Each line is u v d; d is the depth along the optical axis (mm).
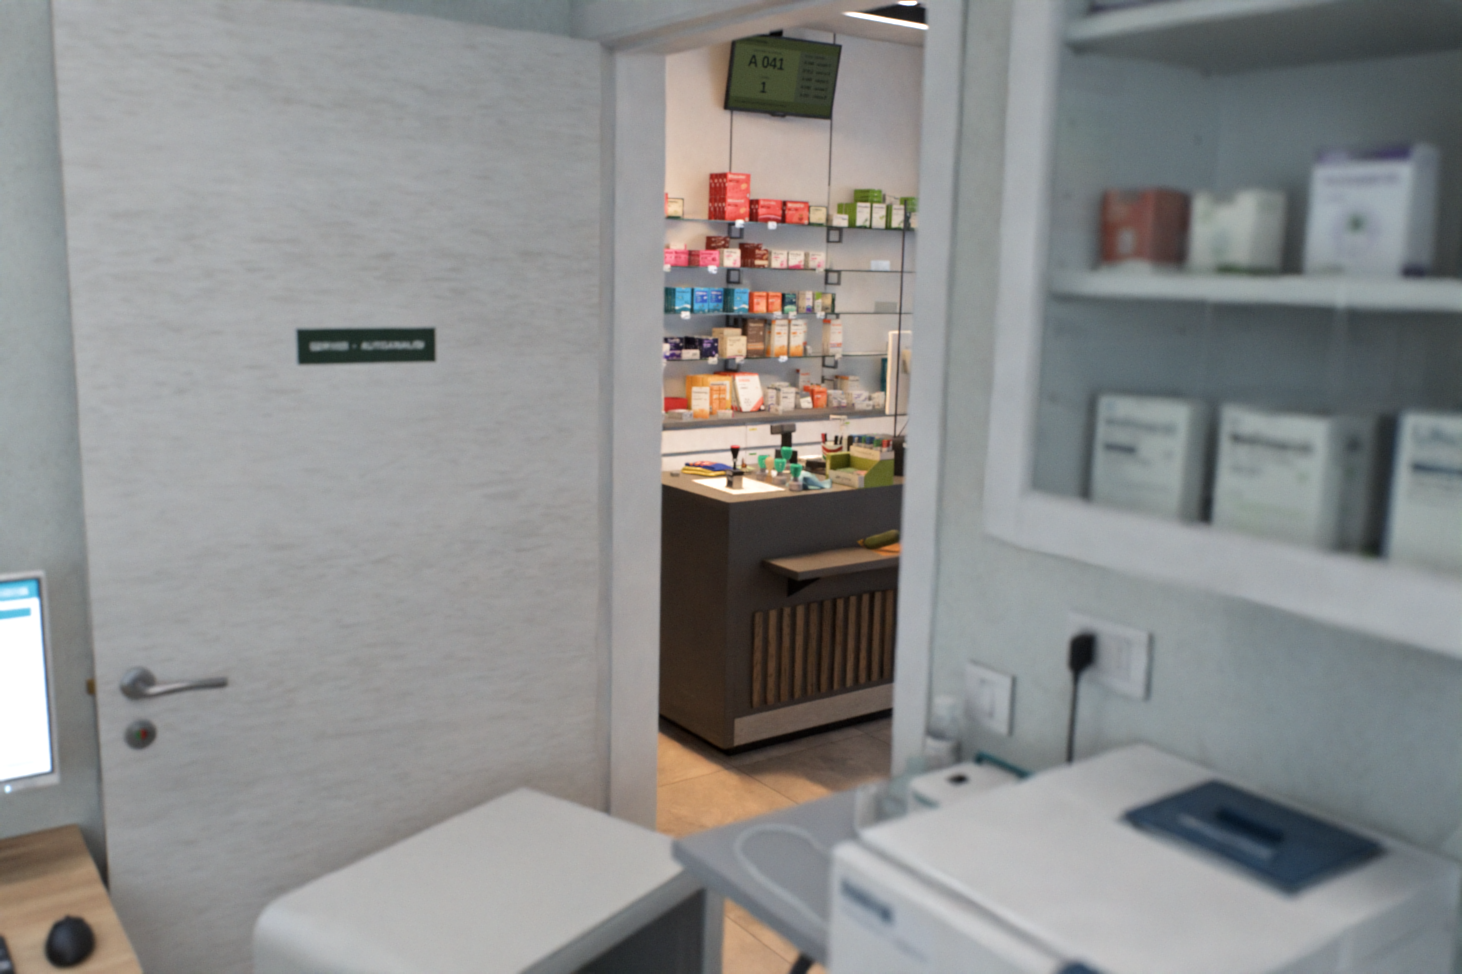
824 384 7195
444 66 2144
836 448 4808
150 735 2029
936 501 1695
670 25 2146
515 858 1758
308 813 2208
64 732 2088
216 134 1952
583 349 2383
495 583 2351
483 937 1551
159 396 1963
